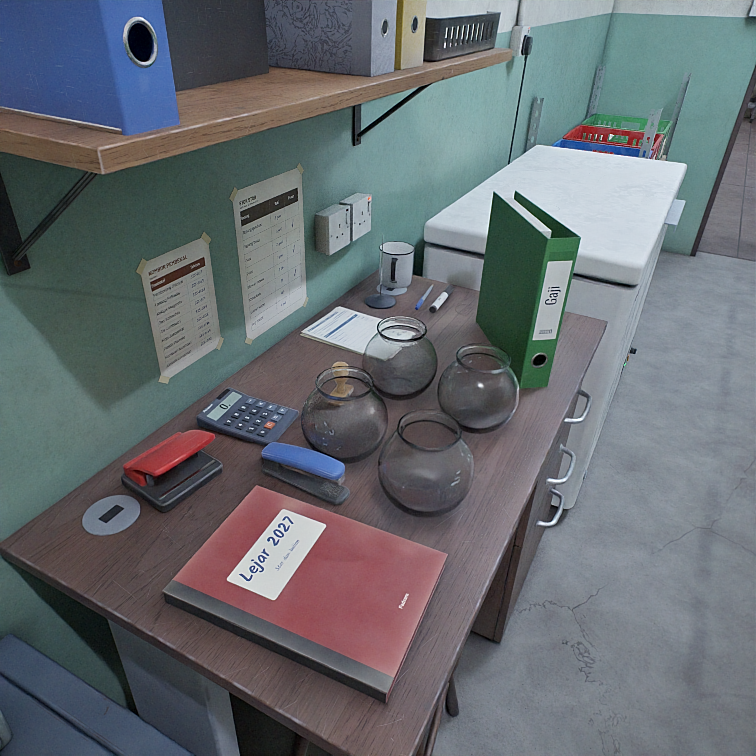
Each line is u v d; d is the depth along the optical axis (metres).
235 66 0.738
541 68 2.477
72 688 0.799
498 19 1.149
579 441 1.720
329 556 0.785
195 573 0.758
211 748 0.915
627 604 1.635
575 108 3.263
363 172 1.415
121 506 0.875
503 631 1.472
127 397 0.951
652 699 1.423
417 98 1.557
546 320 1.087
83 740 0.747
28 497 0.842
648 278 2.089
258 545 0.797
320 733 0.625
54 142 0.464
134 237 0.876
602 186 1.954
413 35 0.877
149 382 0.985
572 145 2.884
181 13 0.639
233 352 1.162
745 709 1.414
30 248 0.742
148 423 1.010
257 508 0.852
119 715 0.772
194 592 0.735
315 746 1.312
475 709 1.388
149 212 0.888
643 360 2.703
